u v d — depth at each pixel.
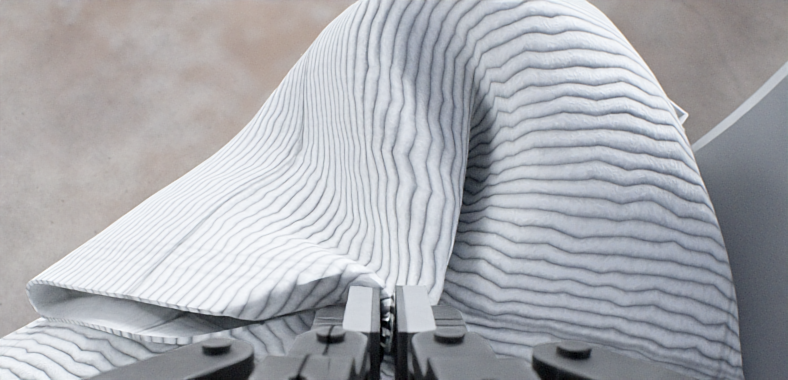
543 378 0.100
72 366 0.185
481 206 0.182
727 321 0.167
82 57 0.745
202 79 0.724
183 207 0.206
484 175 0.188
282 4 0.746
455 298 0.175
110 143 0.709
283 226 0.187
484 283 0.170
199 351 0.108
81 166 0.703
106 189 0.692
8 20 0.769
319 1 0.743
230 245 0.174
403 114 0.171
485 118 0.188
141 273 0.180
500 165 0.176
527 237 0.164
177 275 0.171
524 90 0.161
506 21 0.162
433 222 0.166
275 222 0.188
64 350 0.190
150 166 0.696
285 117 0.228
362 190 0.184
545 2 0.161
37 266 0.672
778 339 0.180
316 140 0.211
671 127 0.159
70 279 0.197
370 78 0.174
